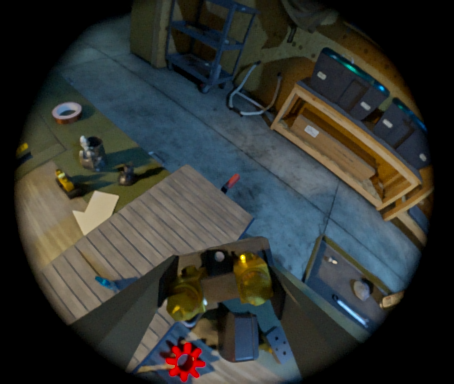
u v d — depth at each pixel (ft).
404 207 5.005
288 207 4.665
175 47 6.772
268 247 0.402
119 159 1.883
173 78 6.756
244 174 4.878
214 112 6.164
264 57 6.642
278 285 0.284
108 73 5.812
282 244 3.980
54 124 1.872
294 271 3.686
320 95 5.242
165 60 6.854
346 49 5.013
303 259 3.913
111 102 4.987
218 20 6.696
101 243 1.006
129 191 1.714
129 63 6.583
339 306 1.808
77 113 1.963
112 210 1.555
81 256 0.928
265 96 7.527
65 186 1.392
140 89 5.743
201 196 1.401
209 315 1.325
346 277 2.049
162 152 4.471
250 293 0.264
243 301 0.295
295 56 6.028
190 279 0.314
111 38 7.688
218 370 1.115
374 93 4.348
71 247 0.937
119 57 6.684
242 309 1.416
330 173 6.175
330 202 5.289
